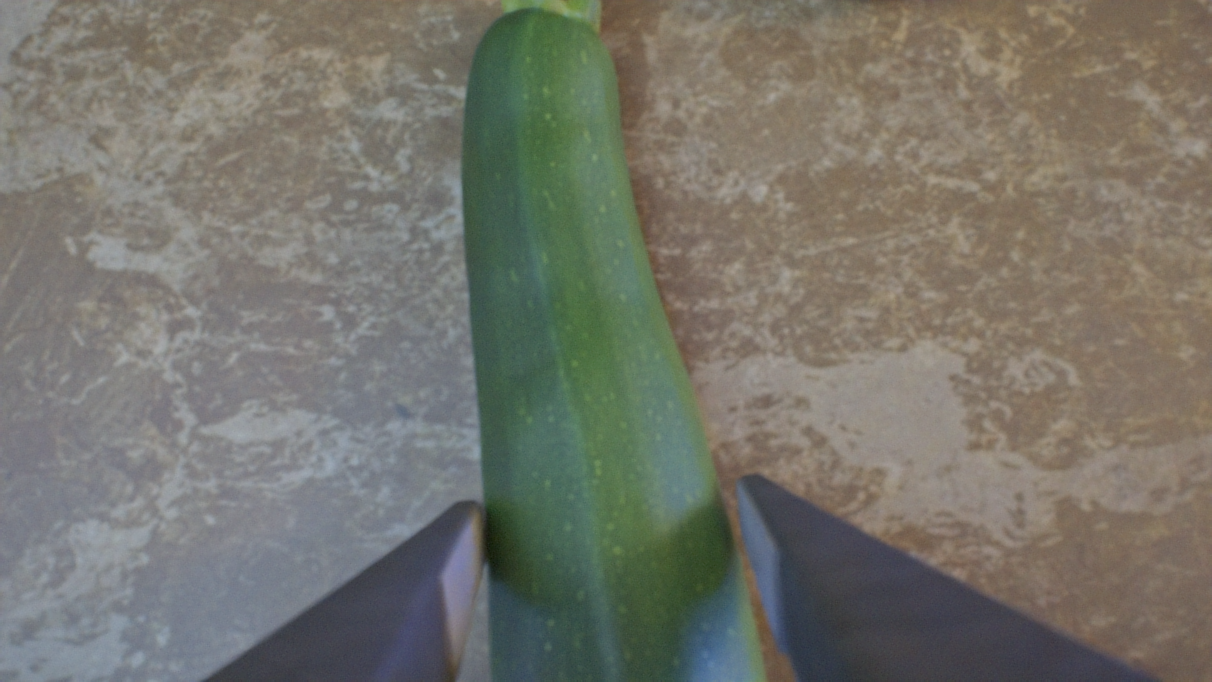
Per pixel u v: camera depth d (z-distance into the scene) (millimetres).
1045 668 102
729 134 241
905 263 234
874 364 229
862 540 147
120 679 215
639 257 203
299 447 226
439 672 145
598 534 173
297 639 129
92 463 225
